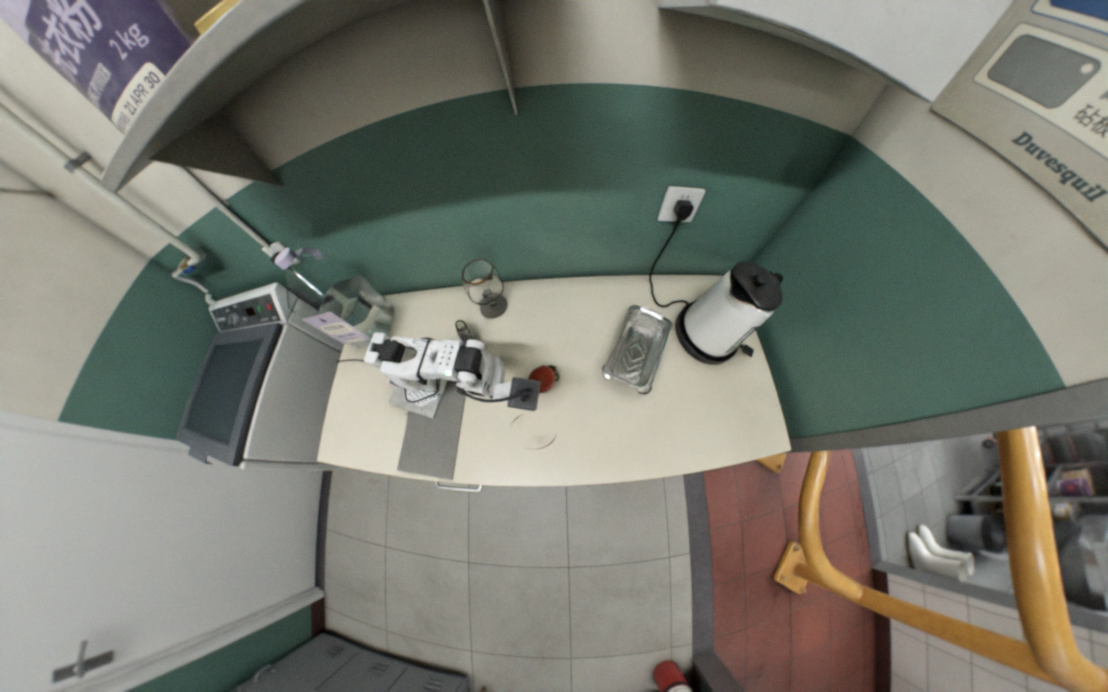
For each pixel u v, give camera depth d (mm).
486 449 488
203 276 471
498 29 154
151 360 350
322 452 492
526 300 645
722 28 162
